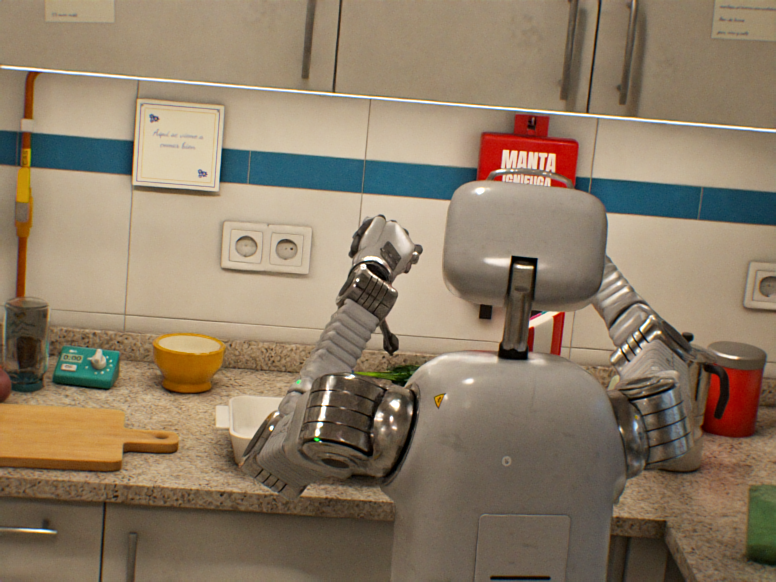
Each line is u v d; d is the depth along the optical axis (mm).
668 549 2953
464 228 2200
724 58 2990
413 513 2198
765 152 3371
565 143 3298
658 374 2380
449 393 2161
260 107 3300
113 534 2875
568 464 2177
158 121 3280
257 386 3316
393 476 2205
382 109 3313
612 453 2201
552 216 2196
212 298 3385
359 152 3331
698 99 3004
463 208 2206
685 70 2991
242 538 2888
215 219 3348
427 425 2169
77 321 3382
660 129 3349
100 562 2886
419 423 2183
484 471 2157
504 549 2176
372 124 3319
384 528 2896
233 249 3354
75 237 3342
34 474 2815
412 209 3363
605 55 2978
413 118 3320
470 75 2975
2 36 2919
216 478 2868
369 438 2200
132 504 2864
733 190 3386
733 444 3250
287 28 2940
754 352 3286
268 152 3323
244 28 2936
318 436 2197
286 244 3366
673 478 3056
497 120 3329
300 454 2261
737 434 3285
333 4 2934
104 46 2932
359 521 2891
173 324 3393
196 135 3290
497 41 2963
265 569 2903
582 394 2182
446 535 2167
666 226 3396
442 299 3409
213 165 3305
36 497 2852
